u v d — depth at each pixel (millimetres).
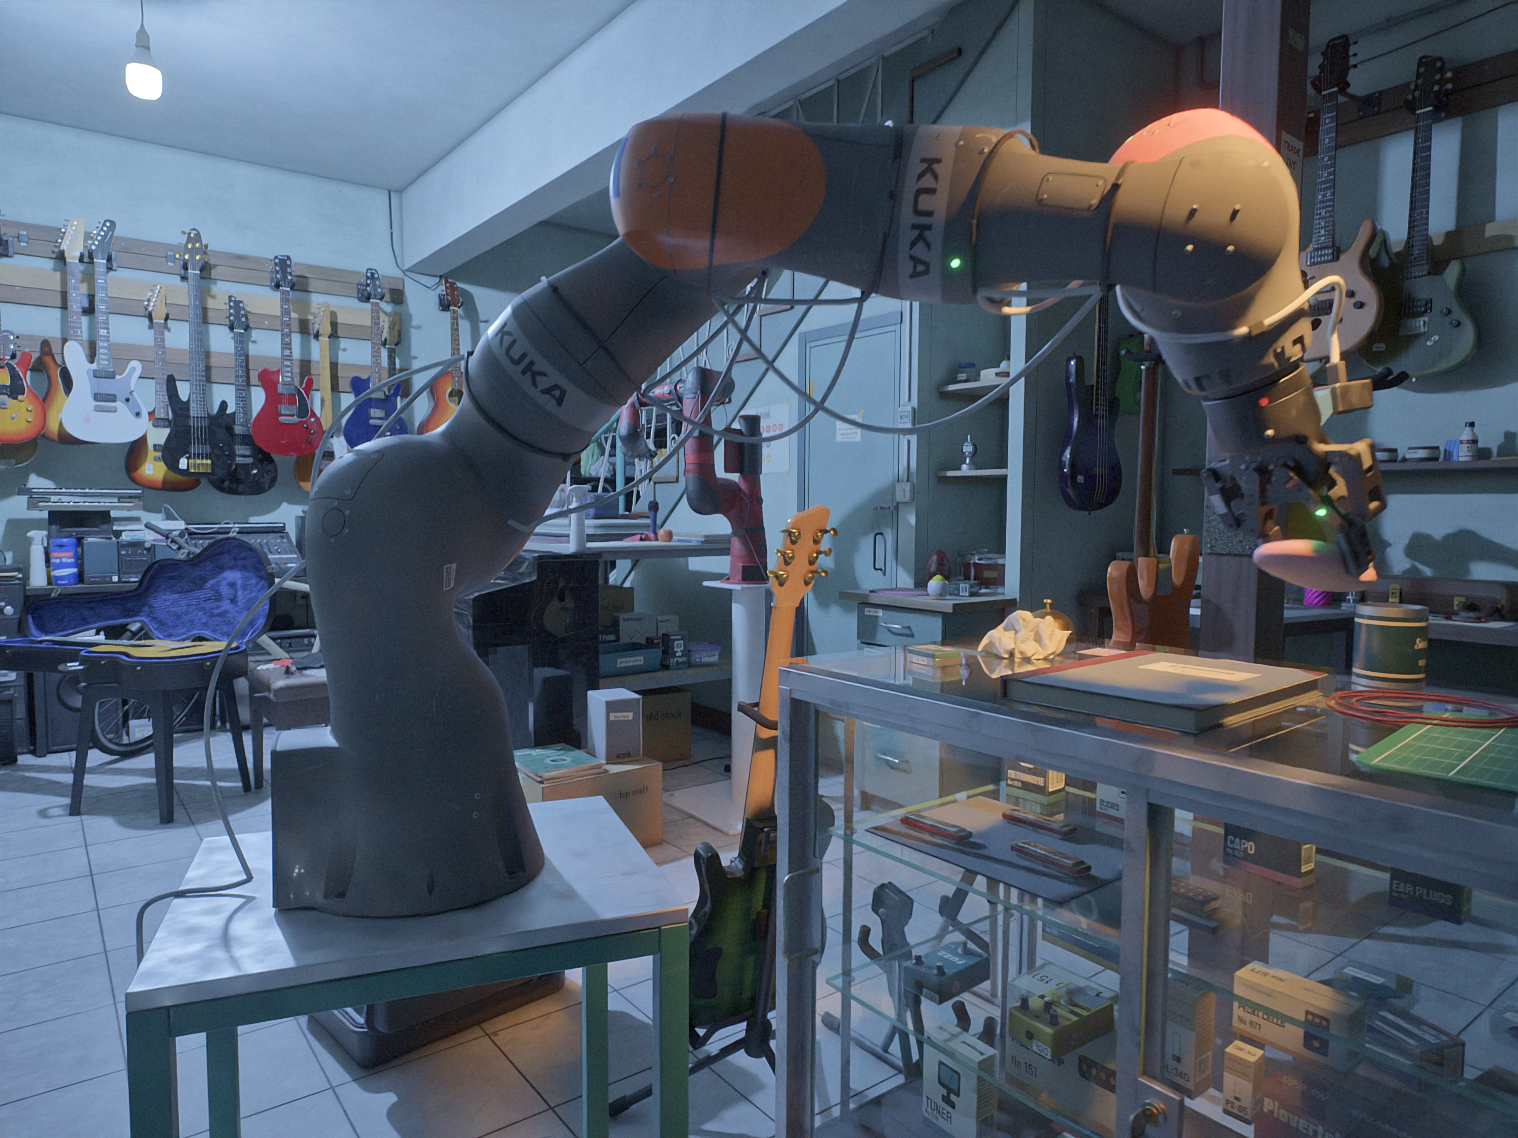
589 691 3213
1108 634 3572
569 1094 1796
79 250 4356
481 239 4758
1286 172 676
